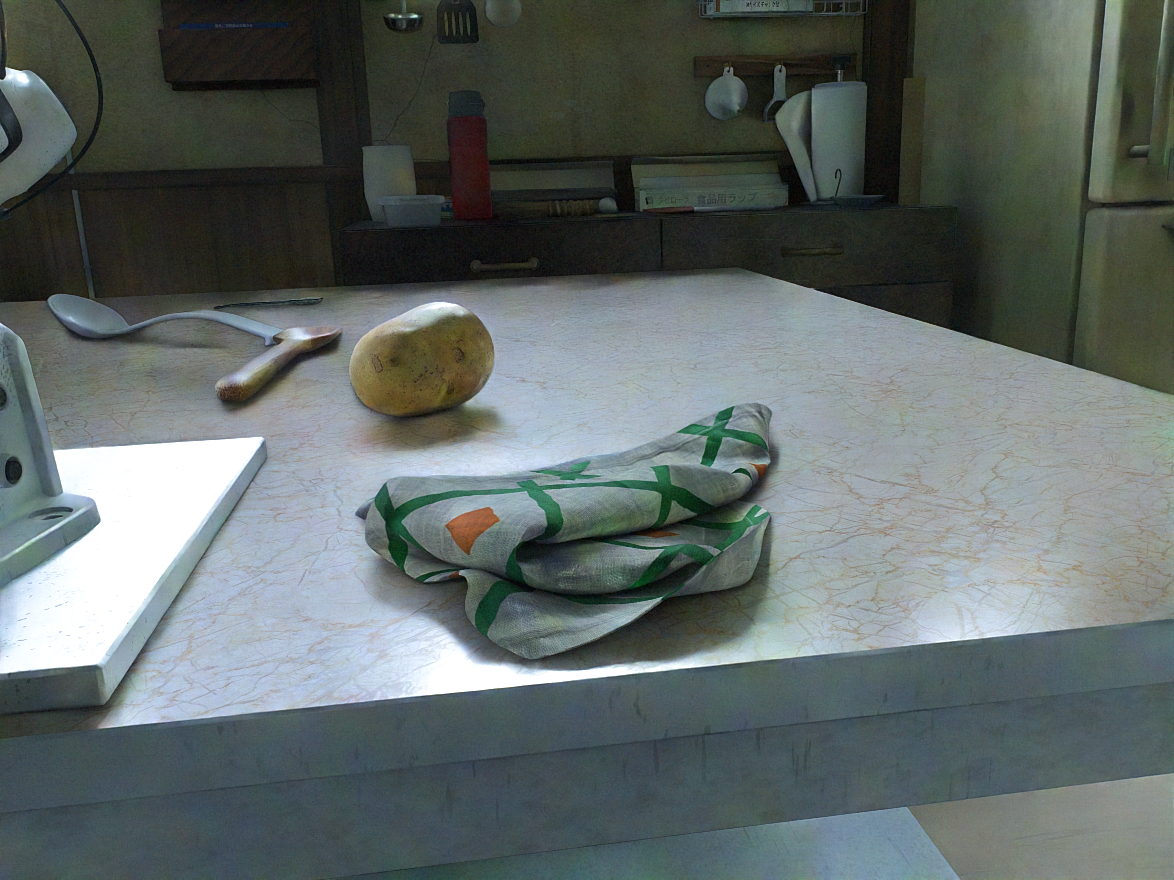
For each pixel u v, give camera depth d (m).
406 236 1.694
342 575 0.395
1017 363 0.764
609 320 1.067
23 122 0.909
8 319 1.258
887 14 2.172
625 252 1.757
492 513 0.367
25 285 2.053
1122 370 1.642
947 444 0.550
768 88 2.179
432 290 1.424
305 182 2.079
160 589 0.358
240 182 2.058
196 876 0.315
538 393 0.717
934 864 0.986
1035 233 1.753
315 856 0.320
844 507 0.454
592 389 0.724
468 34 2.060
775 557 0.398
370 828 0.320
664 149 2.178
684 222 1.760
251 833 0.315
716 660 0.315
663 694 0.312
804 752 0.337
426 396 0.634
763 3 2.053
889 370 0.755
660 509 0.412
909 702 0.326
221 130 2.035
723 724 0.318
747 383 0.726
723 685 0.315
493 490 0.400
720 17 2.126
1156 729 0.357
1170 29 1.445
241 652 0.332
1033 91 1.730
